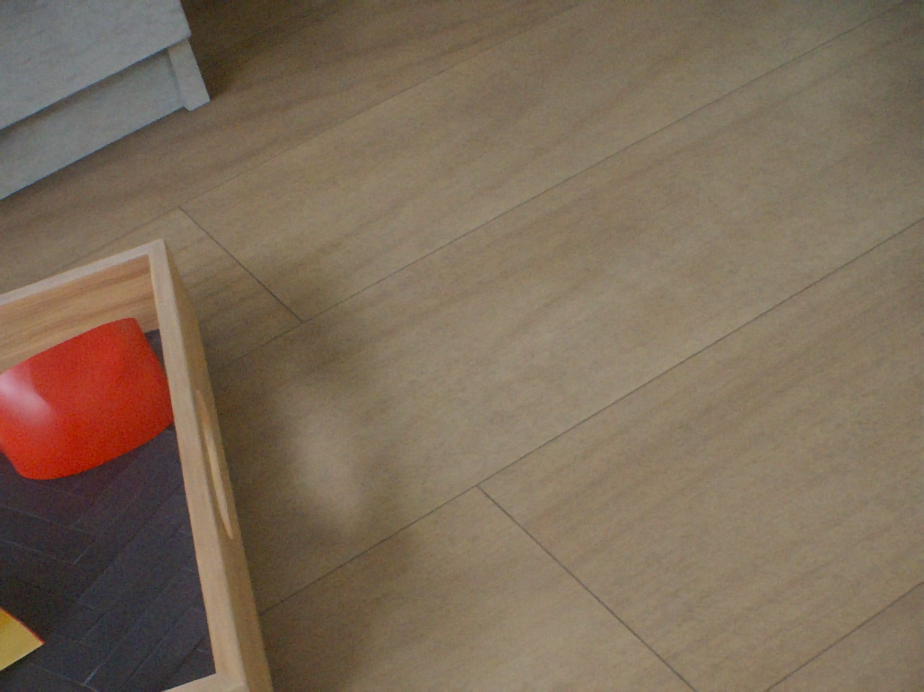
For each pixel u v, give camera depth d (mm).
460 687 652
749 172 883
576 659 648
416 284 878
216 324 897
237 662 605
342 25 1158
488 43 1079
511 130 981
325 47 1137
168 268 835
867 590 637
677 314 801
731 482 702
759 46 988
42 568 755
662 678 629
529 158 950
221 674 603
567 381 782
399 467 765
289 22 1186
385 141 1009
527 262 868
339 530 741
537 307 834
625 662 640
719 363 765
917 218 814
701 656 633
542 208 905
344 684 668
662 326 797
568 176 924
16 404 784
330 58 1121
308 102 1077
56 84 1028
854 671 608
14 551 770
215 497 699
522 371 797
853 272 793
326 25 1165
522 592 683
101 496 785
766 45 987
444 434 775
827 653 618
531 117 987
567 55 1038
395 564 715
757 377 750
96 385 788
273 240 950
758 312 787
